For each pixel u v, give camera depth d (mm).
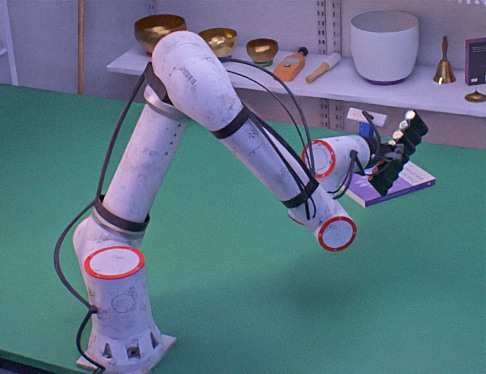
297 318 2230
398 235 2514
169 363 2108
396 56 3121
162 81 2069
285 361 2096
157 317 2258
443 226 2538
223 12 3558
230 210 2669
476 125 3342
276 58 3445
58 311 2292
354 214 2617
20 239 2582
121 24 3738
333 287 2330
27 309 2303
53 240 2572
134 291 2034
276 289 2335
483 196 2657
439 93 3126
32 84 3998
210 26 3597
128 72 3434
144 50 3572
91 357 2102
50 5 3831
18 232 2613
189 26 3630
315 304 2274
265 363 2094
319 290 2322
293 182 2066
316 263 2423
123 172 2135
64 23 3835
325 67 3301
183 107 1996
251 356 2117
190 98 1977
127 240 2148
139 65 3452
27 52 3952
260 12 3503
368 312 2234
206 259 2464
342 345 2134
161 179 2152
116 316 2039
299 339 2161
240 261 2449
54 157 2988
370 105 3466
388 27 3291
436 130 3404
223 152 2966
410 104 3080
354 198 2681
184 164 2912
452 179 2749
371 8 3342
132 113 3236
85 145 3049
